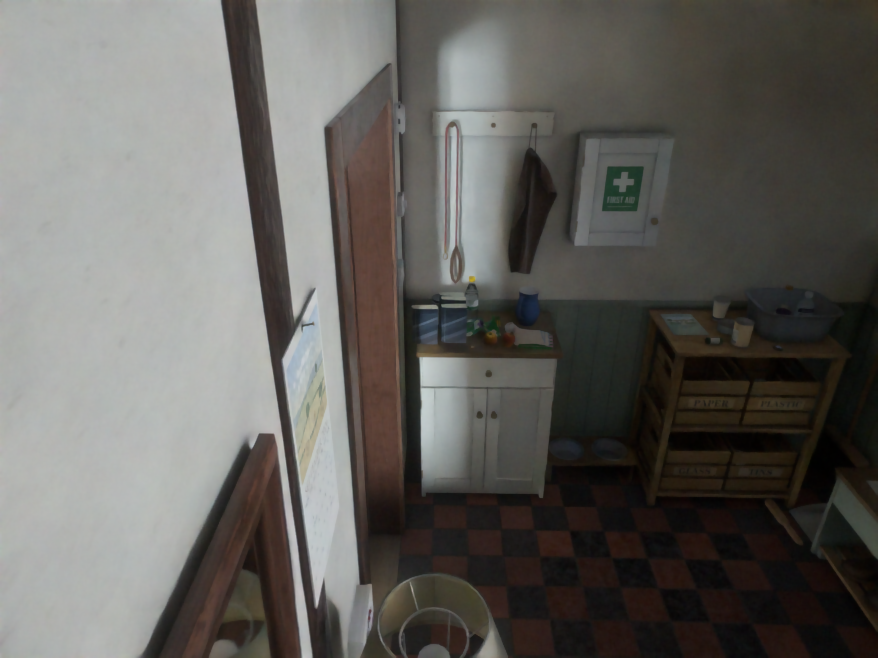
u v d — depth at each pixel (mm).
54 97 322
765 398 2838
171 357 459
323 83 1010
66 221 332
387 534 2931
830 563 2748
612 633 2484
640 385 3250
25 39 301
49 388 319
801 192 2821
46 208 316
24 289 300
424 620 1229
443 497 3155
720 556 2834
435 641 2448
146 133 419
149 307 424
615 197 2709
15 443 295
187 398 488
